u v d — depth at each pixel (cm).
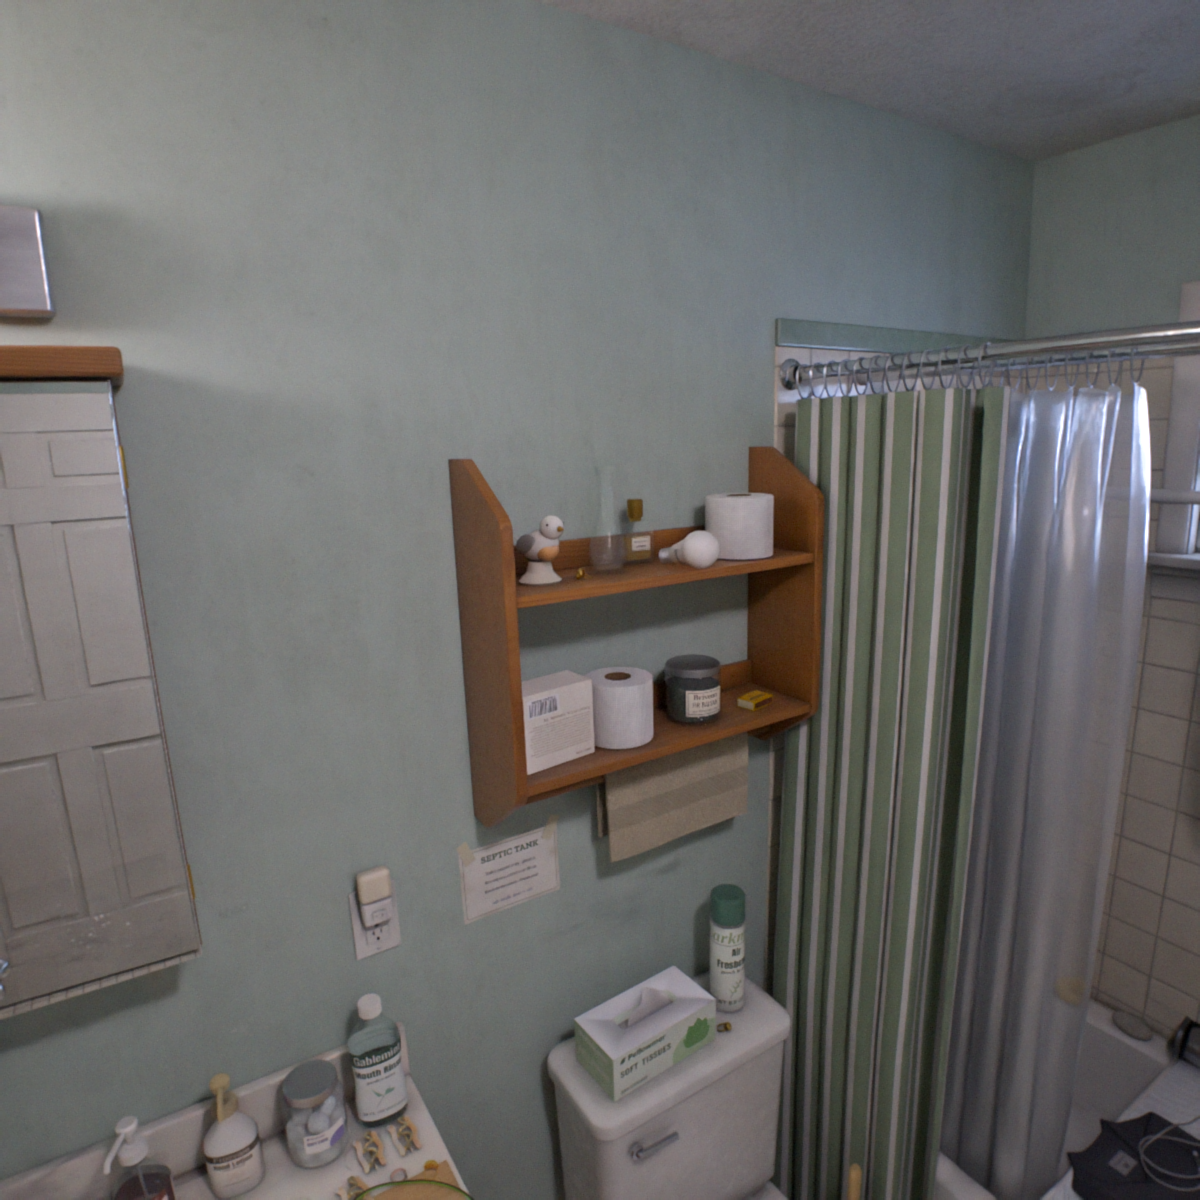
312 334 96.8
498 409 112.1
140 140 83.5
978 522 113.1
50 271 81.1
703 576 116.8
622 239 118.7
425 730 113.9
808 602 132.0
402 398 104.3
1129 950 178.5
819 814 141.1
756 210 131.9
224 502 94.4
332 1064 106.9
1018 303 178.2
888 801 127.9
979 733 120.5
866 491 123.6
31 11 76.2
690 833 147.0
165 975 99.1
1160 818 169.2
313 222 94.6
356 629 105.9
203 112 86.3
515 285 110.4
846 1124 145.1
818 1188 155.6
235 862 101.9
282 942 107.1
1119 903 179.3
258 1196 98.8
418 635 111.0
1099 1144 145.2
